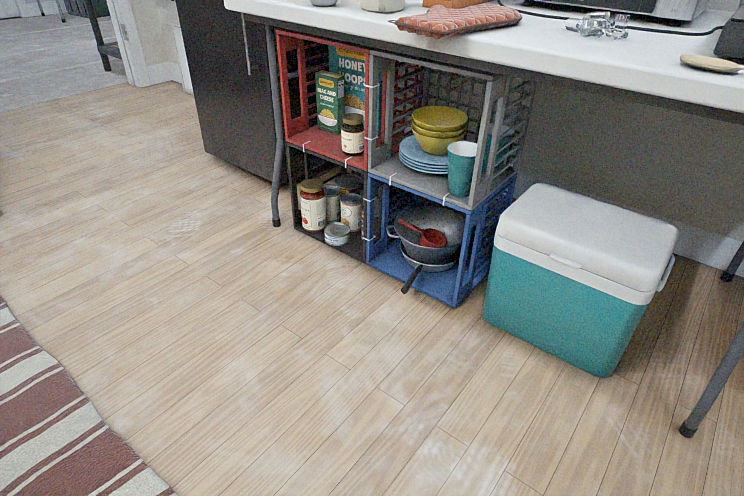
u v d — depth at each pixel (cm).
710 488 96.1
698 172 148.5
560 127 168.5
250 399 110.8
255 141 183.0
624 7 107.7
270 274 148.2
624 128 155.9
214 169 205.4
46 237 161.6
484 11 99.7
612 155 161.9
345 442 102.5
